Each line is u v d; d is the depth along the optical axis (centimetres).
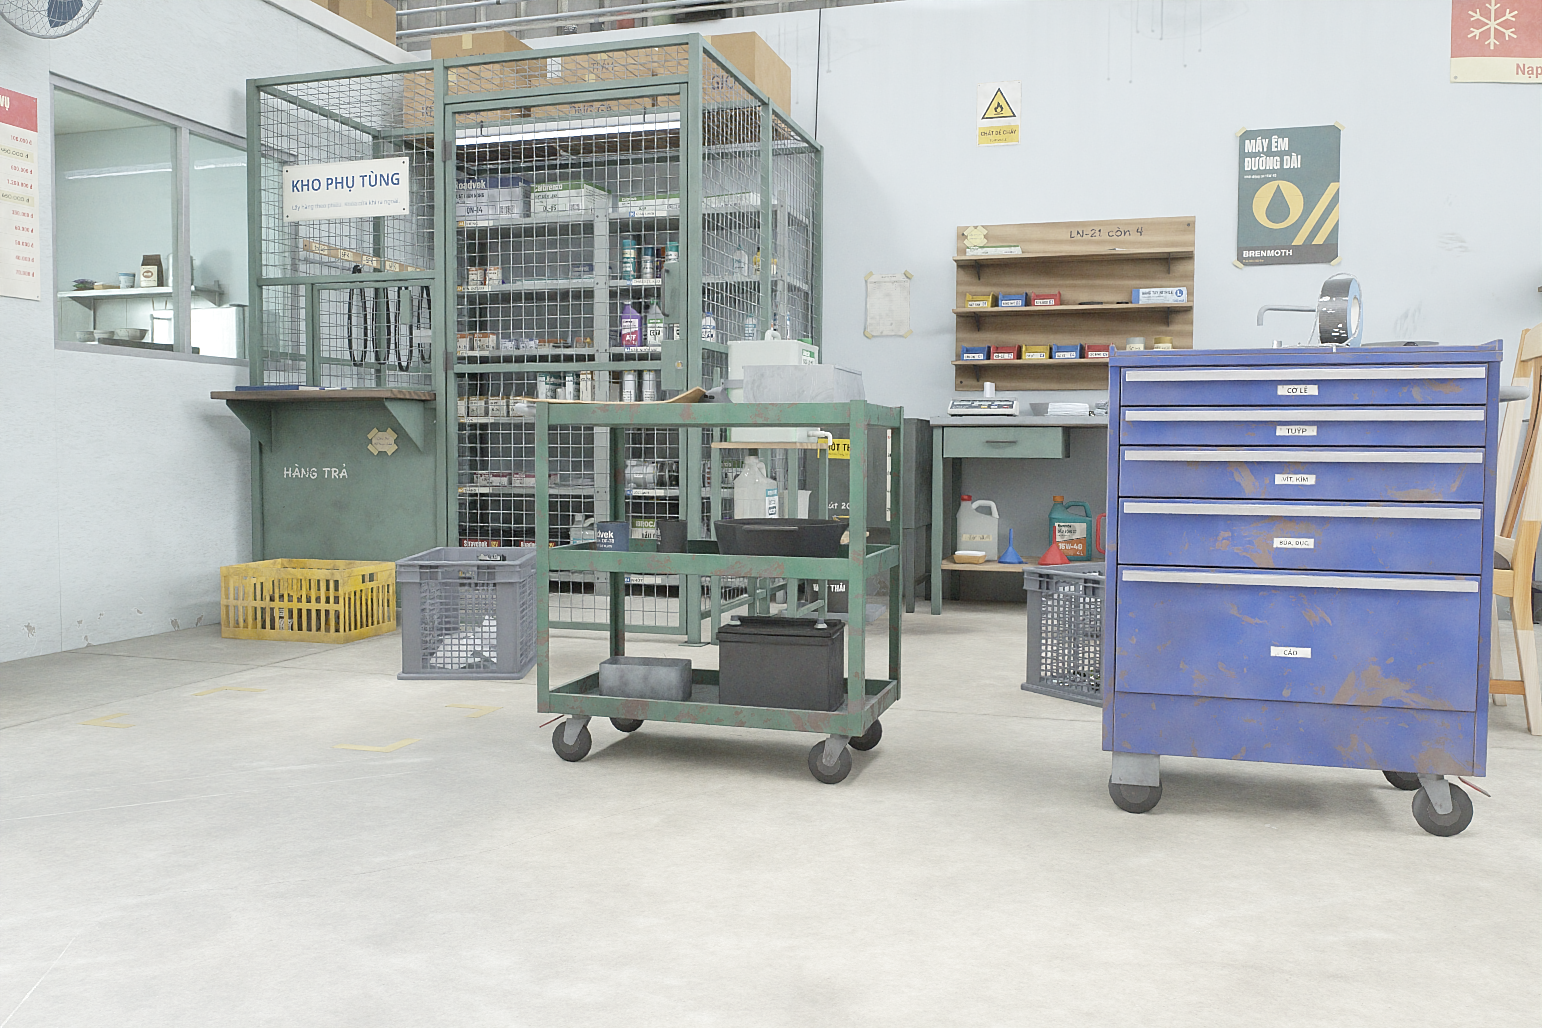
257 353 501.4
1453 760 224.7
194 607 489.7
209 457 496.0
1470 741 223.7
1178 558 236.0
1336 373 223.9
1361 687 227.6
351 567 487.5
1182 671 236.7
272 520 504.8
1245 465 231.7
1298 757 232.4
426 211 640.3
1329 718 230.5
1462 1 522.6
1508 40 518.3
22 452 412.8
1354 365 225.5
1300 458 226.4
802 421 258.7
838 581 521.8
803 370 261.8
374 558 491.4
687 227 445.5
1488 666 222.3
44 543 421.9
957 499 588.0
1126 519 238.4
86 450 438.0
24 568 414.5
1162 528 236.6
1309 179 543.3
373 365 577.3
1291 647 230.8
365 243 591.4
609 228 616.9
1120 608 239.5
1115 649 243.4
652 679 285.5
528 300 650.9
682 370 448.2
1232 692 234.2
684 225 445.4
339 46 569.0
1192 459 231.9
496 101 464.9
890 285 600.0
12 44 405.3
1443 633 223.1
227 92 500.9
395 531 488.0
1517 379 344.6
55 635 426.9
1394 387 223.6
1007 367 584.6
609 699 274.6
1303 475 228.7
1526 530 311.2
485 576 382.1
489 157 629.0
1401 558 224.6
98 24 438.5
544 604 277.8
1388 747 227.8
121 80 449.0
